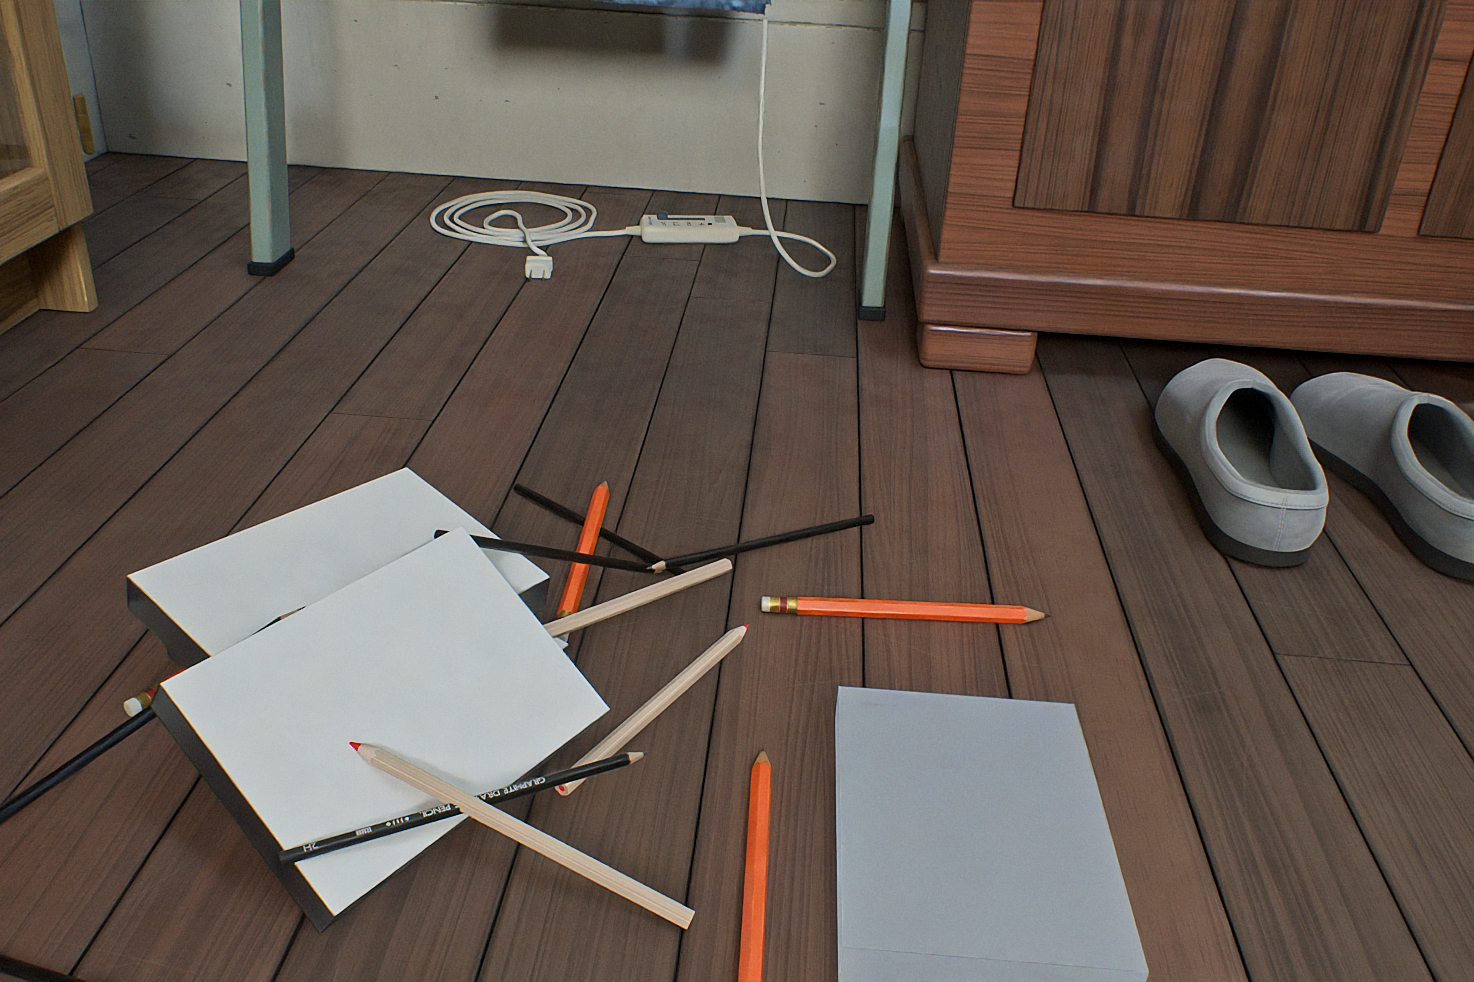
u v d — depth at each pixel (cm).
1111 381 112.9
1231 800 65.7
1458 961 57.1
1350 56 98.1
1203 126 101.4
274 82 122.5
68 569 78.9
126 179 151.7
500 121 155.9
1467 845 63.6
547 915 56.8
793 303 126.2
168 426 96.4
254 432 96.2
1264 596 83.0
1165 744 69.4
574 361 111.0
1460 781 67.9
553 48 151.3
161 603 64.0
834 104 152.0
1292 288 107.6
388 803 57.7
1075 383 112.2
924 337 111.9
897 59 116.3
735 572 82.4
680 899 58.0
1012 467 97.4
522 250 136.2
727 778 65.3
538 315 120.0
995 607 78.5
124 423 96.5
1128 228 106.2
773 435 100.2
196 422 97.2
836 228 148.7
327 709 58.7
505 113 155.4
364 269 128.6
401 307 120.0
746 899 57.1
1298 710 72.6
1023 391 110.1
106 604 75.9
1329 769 68.4
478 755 61.3
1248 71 99.2
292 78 155.3
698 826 62.2
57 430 95.0
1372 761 69.0
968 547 86.6
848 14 147.8
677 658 74.0
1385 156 101.5
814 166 155.7
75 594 76.6
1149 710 71.9
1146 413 107.3
